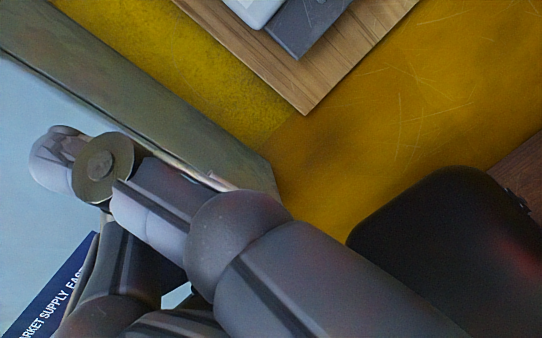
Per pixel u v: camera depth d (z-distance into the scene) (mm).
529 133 517
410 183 534
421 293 336
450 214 357
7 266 320
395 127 475
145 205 56
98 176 61
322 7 322
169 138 315
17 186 278
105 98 284
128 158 61
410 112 466
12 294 339
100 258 66
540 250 290
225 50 386
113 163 62
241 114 430
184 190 58
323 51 387
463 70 444
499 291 289
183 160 305
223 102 418
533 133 518
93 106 267
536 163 493
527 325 265
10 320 357
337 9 325
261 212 50
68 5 340
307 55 387
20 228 300
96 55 328
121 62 357
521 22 421
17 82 237
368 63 420
